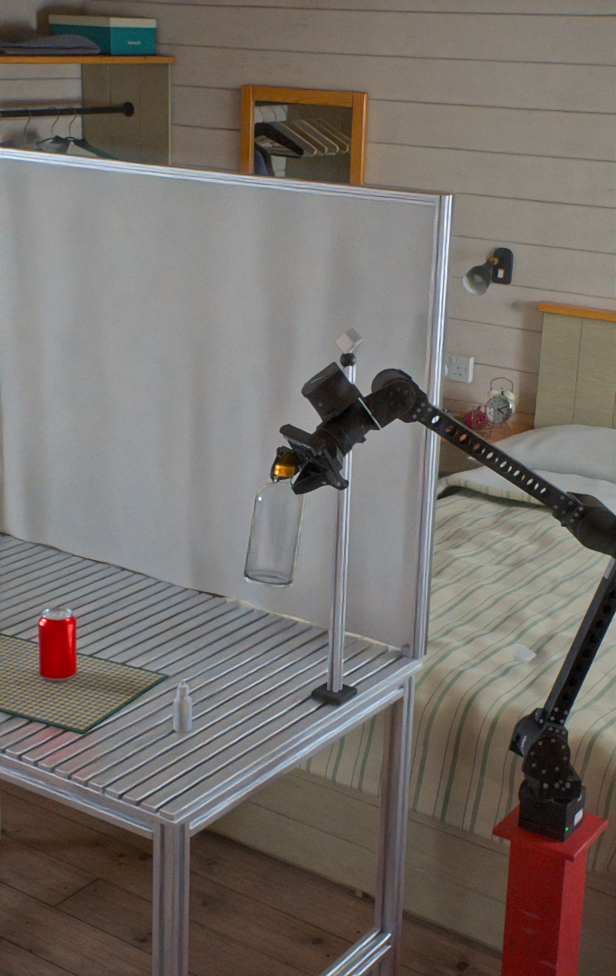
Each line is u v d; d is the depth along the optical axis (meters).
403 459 2.798
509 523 4.309
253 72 5.550
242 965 3.261
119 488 3.232
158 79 5.786
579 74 4.829
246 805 3.643
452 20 5.041
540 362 5.085
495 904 3.273
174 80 5.768
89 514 3.293
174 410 3.082
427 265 2.676
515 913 2.623
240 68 5.579
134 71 5.845
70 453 3.279
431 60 5.120
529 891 2.597
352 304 2.789
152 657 2.827
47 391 3.285
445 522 4.341
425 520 2.768
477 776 3.195
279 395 2.925
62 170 3.105
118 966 3.248
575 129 4.875
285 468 2.282
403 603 2.870
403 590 2.864
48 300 3.216
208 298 2.977
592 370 4.982
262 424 2.960
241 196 2.871
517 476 2.416
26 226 3.204
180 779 2.384
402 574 2.857
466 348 5.286
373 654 2.870
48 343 3.247
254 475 3.005
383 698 2.801
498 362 5.224
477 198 5.132
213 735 2.531
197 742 2.505
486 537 4.184
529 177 5.004
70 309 3.181
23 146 5.644
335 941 3.354
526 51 4.914
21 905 3.455
